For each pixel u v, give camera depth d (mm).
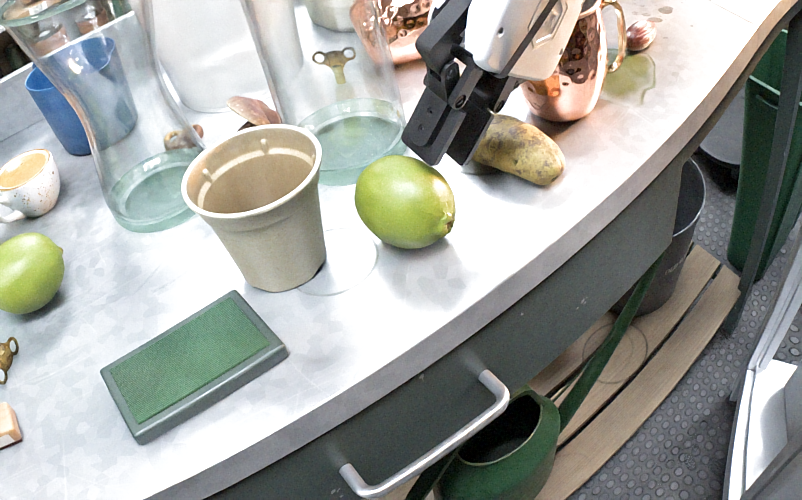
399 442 432
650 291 1008
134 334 464
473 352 423
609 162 445
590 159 455
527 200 447
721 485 771
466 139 420
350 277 446
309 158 453
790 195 889
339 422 383
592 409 951
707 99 459
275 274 442
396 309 410
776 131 753
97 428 399
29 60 3263
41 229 614
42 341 484
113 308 493
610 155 450
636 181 434
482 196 467
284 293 454
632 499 840
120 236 567
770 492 534
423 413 428
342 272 453
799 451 499
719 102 478
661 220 493
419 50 360
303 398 376
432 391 420
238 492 381
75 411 416
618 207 434
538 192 449
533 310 437
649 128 455
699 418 896
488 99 410
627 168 432
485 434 946
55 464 380
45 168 613
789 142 744
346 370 383
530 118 520
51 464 380
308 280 455
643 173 435
